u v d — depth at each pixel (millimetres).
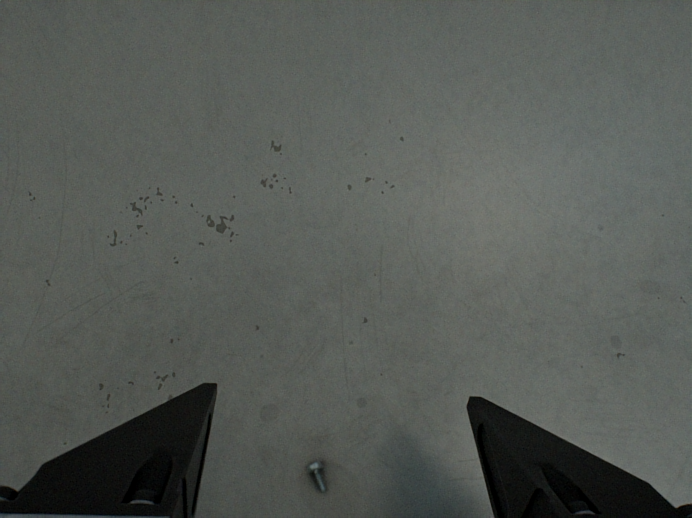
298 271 302
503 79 302
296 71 300
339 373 283
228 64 299
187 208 308
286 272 302
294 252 305
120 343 298
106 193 309
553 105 305
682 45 299
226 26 293
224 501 259
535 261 298
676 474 250
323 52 298
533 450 145
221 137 307
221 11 290
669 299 288
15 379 293
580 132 305
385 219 306
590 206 303
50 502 105
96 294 304
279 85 302
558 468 137
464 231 303
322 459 265
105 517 100
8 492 106
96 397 287
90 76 300
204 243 308
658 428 260
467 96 304
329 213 307
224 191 308
